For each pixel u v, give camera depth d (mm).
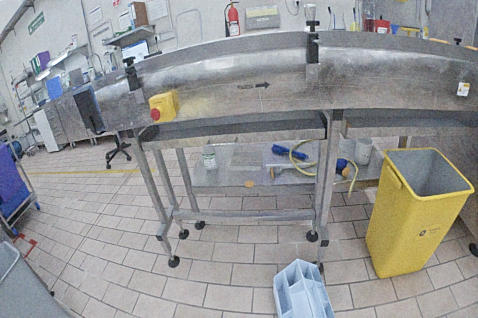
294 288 751
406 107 541
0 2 2232
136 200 1622
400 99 535
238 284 953
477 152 585
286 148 1261
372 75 527
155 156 994
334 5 1980
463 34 577
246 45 611
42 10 2359
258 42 600
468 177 651
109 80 736
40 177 2405
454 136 757
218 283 972
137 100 701
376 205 852
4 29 2318
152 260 1125
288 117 823
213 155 1210
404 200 604
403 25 1811
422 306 597
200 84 643
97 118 1833
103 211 1554
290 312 689
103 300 908
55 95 2652
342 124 654
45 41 2661
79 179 2100
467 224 639
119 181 1911
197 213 1064
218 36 2412
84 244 1259
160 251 1176
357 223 1089
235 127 841
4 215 1235
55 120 2779
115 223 1420
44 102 2763
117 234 1323
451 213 524
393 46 507
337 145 666
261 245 1122
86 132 2767
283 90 609
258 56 574
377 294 734
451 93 466
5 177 1213
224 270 1029
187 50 645
